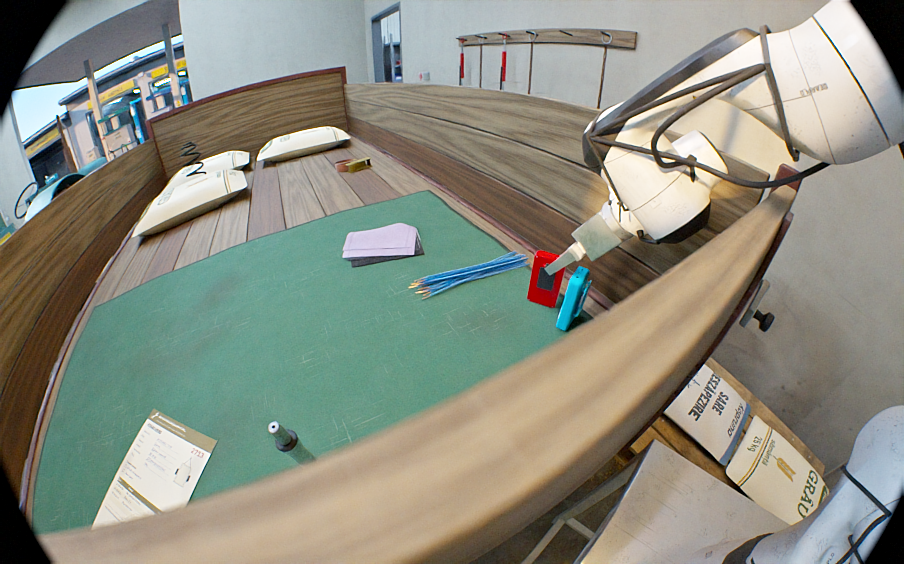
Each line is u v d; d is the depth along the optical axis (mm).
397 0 2879
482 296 703
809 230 785
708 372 1121
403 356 571
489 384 64
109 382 446
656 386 63
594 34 1311
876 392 526
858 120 69
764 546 179
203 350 555
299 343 588
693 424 973
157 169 1466
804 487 606
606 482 610
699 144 293
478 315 656
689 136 308
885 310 490
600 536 357
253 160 1835
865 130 68
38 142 4600
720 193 370
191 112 1494
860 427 589
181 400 453
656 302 82
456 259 815
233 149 1835
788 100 112
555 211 726
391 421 468
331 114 2102
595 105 1566
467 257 822
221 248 893
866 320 585
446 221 980
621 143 270
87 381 430
